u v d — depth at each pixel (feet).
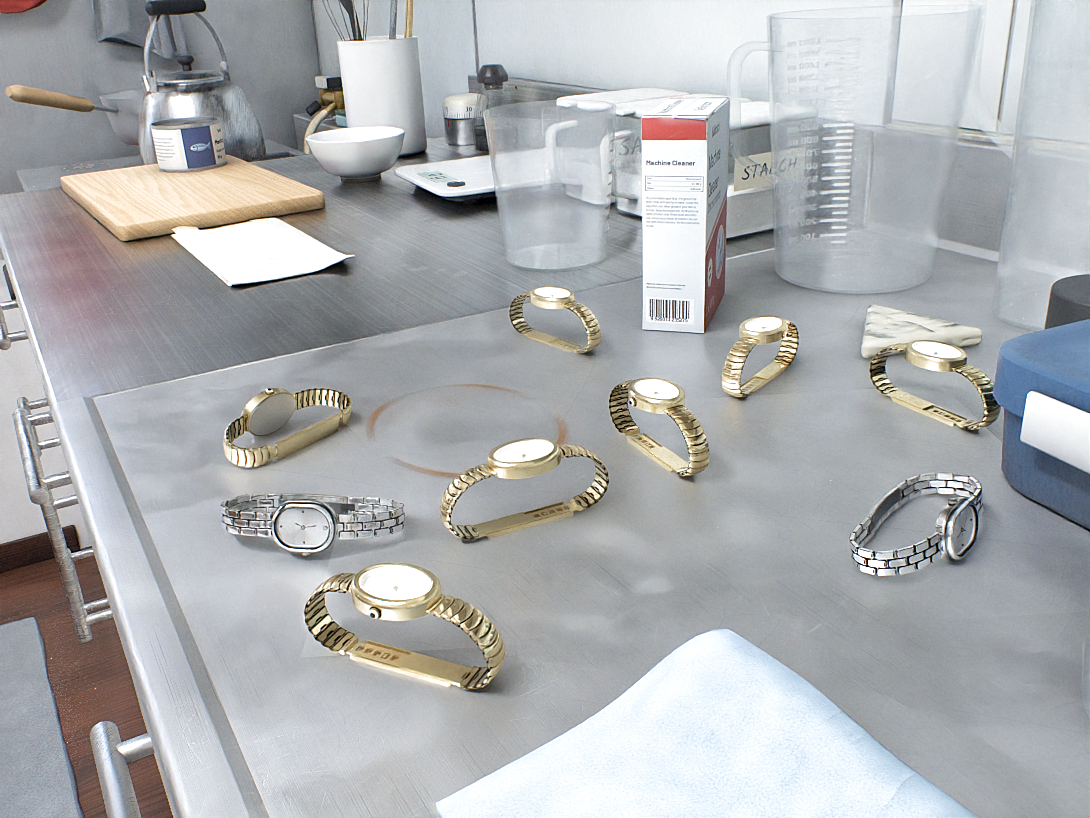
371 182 3.682
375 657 1.105
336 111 5.813
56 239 3.072
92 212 3.329
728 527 1.329
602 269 2.485
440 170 3.512
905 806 0.780
